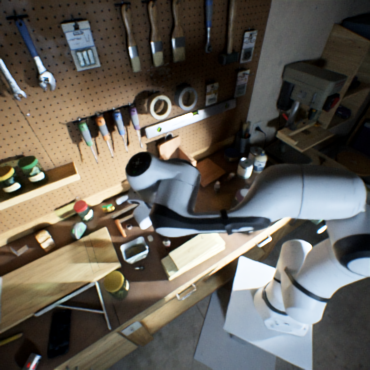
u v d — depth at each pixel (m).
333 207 0.368
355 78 1.624
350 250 0.373
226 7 0.913
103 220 1.150
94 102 0.870
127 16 0.721
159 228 0.445
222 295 1.668
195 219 0.429
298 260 0.660
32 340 0.784
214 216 0.420
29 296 0.874
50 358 0.745
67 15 0.664
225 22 0.953
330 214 0.378
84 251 1.007
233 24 0.925
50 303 0.853
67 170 0.936
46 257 0.992
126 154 1.117
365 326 1.498
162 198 0.457
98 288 0.897
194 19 0.874
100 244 1.030
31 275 0.935
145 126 1.072
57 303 0.855
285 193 0.386
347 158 1.872
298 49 1.354
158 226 0.442
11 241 1.074
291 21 1.185
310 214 0.389
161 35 0.846
